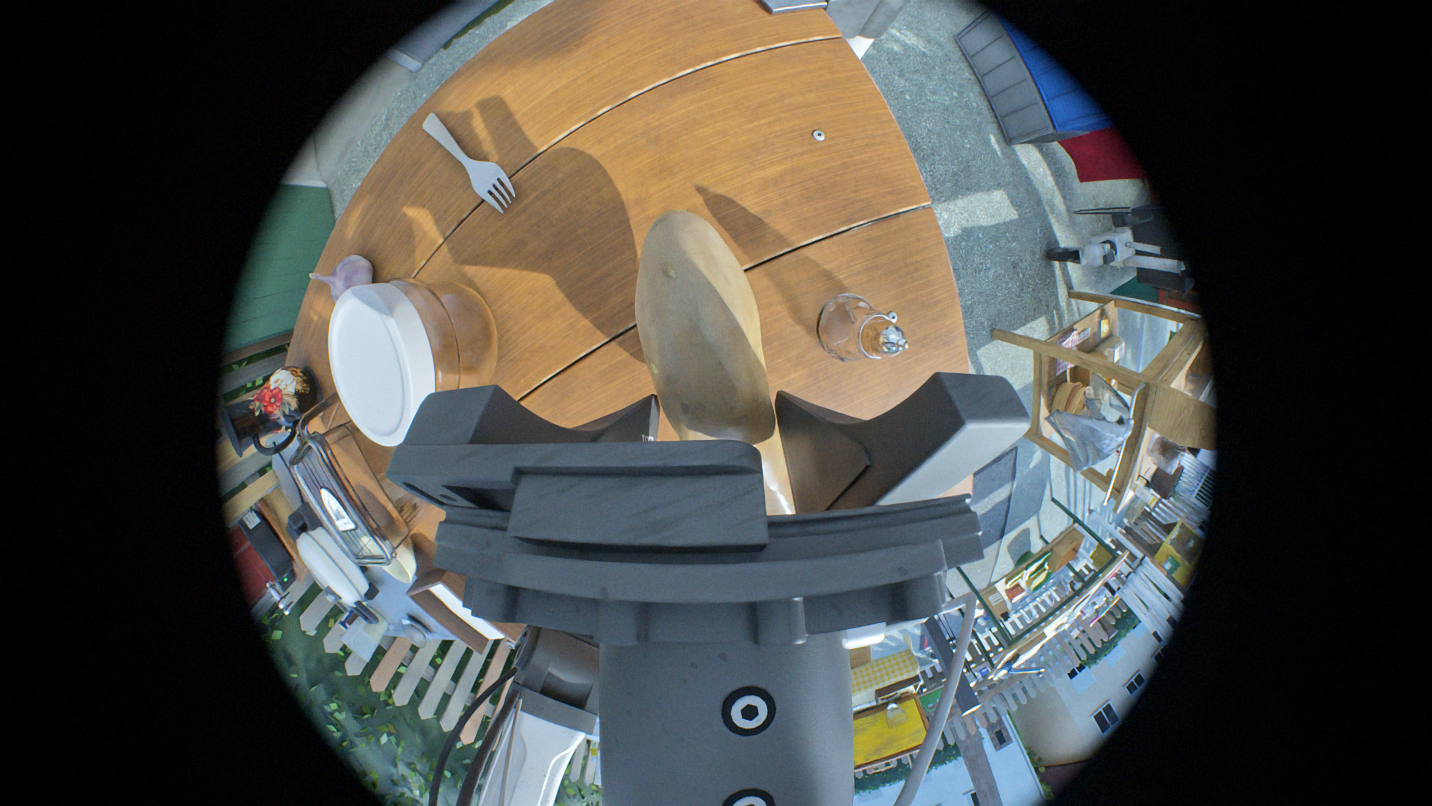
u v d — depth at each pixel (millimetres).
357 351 106
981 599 1365
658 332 120
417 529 307
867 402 238
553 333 210
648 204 174
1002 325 1012
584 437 73
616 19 98
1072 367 783
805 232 184
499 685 172
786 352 221
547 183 161
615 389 231
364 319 99
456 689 876
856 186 167
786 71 127
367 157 548
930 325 209
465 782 56
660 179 167
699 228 116
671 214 117
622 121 145
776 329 214
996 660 1989
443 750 95
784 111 144
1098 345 729
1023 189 721
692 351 119
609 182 166
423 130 117
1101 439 1305
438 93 103
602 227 180
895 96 634
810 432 103
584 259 189
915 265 190
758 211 178
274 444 233
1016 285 926
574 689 176
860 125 144
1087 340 726
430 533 309
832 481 85
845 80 127
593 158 156
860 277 196
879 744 830
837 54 116
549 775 116
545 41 100
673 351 121
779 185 169
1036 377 849
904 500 62
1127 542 1134
